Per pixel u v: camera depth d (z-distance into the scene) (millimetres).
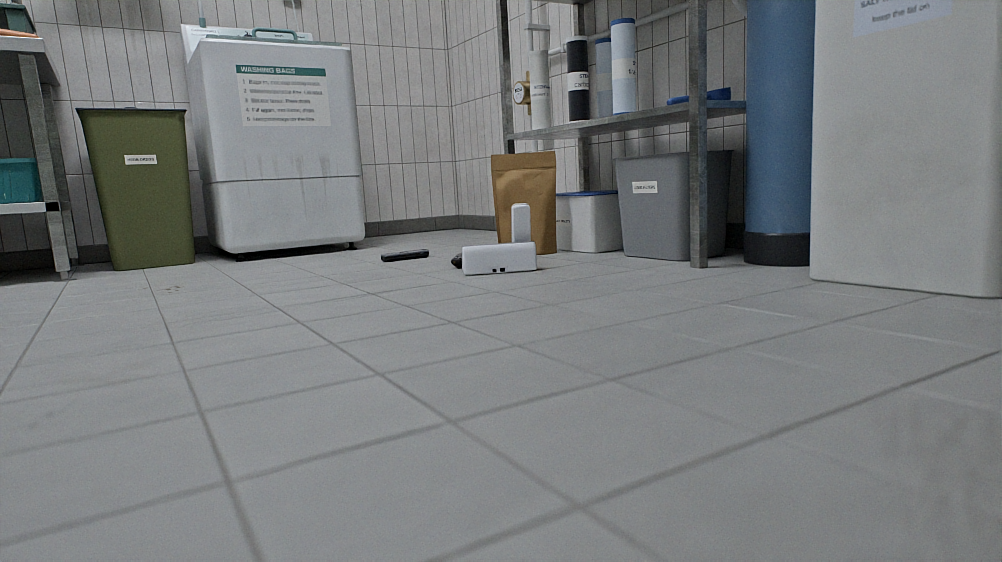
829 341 818
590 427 582
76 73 2410
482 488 478
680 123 1932
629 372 736
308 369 827
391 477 505
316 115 2296
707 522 416
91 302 1507
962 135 1001
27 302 1567
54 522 470
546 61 2038
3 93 2311
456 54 3081
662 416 598
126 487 518
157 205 2184
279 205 2263
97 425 668
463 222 3230
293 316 1190
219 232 2291
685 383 687
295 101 2255
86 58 2421
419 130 3117
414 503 462
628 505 442
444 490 479
